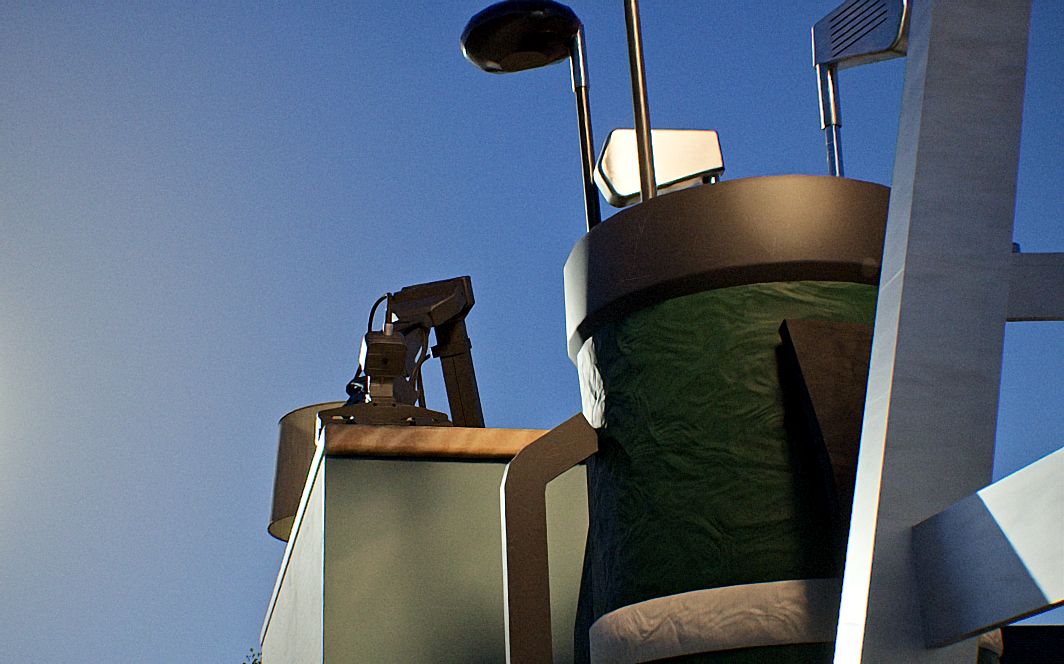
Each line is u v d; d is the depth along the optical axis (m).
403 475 1.325
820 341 0.839
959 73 0.388
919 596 0.338
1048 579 0.288
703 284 0.875
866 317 0.869
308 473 3.356
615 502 0.887
